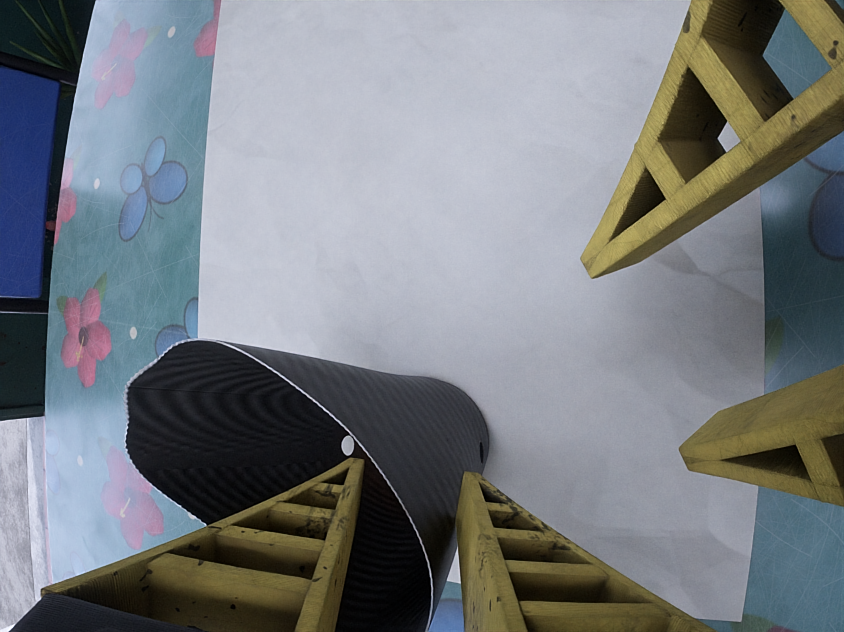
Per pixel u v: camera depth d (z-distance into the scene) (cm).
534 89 21.8
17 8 143.0
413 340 23.8
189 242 30.5
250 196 28.5
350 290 25.3
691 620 7.0
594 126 20.6
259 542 8.2
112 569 6.5
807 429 5.4
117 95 35.1
